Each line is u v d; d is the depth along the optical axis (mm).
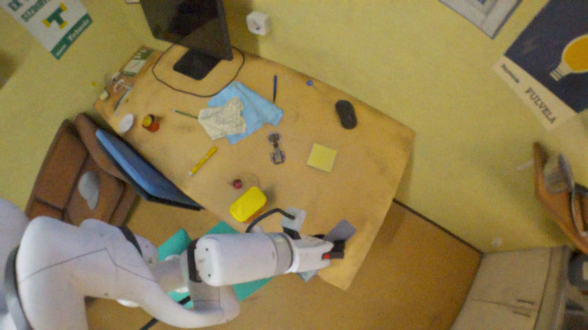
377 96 720
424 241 1308
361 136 738
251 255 286
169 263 512
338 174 695
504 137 448
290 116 762
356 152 719
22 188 635
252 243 301
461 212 975
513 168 490
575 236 224
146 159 717
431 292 1172
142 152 725
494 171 584
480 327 712
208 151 723
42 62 544
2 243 75
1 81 349
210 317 234
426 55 460
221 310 257
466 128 557
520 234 680
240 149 724
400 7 385
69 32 624
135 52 1280
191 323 215
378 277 1245
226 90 784
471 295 1027
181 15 571
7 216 90
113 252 178
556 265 425
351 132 742
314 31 614
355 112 769
